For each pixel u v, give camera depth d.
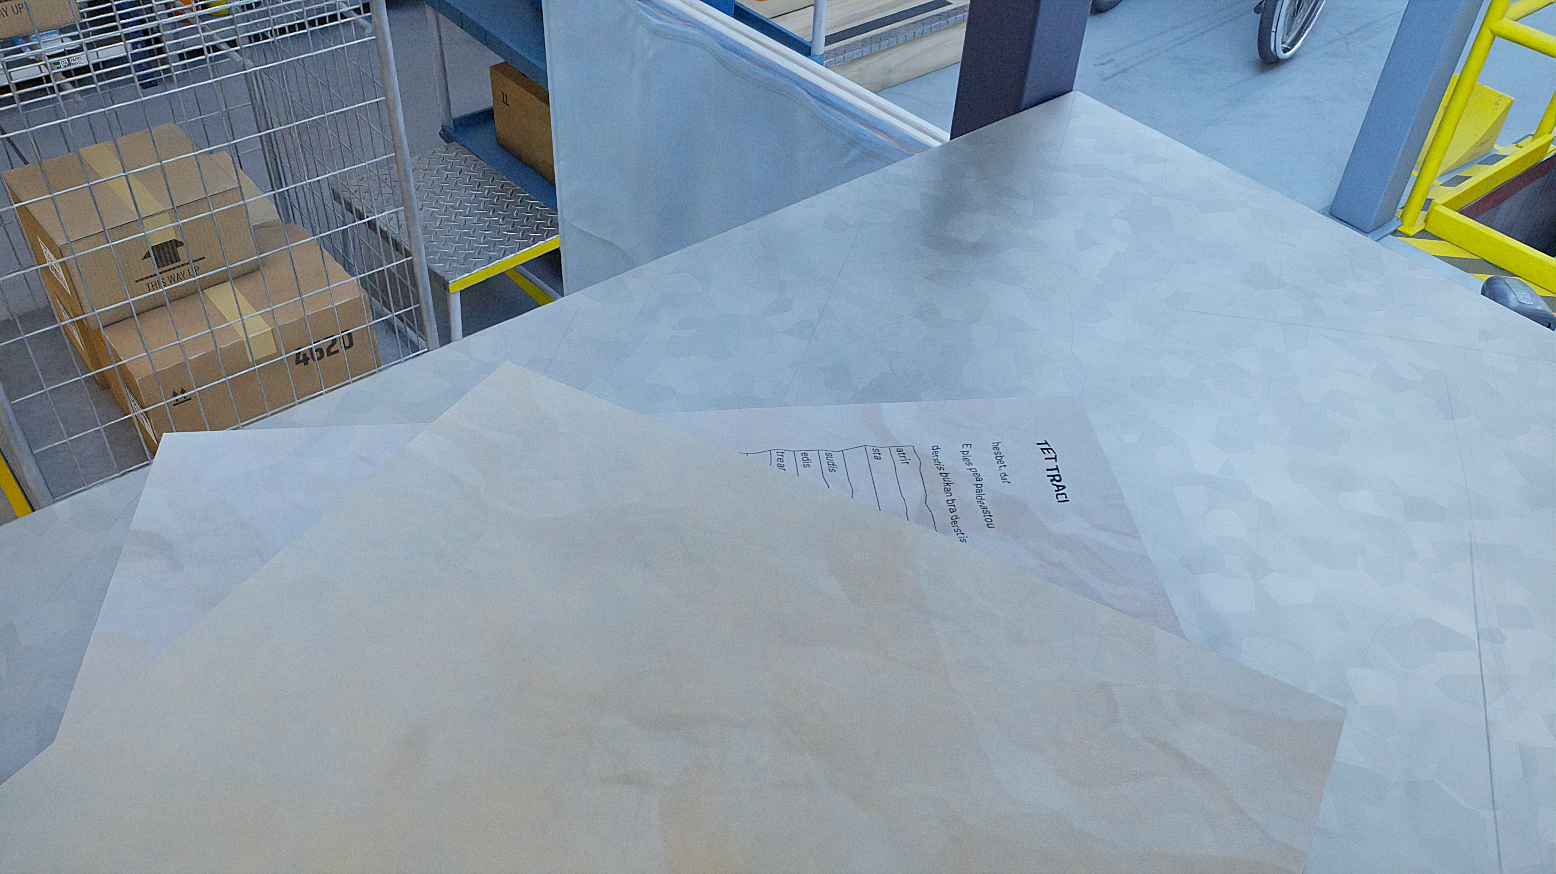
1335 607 0.378
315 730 0.332
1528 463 0.429
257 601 0.363
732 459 0.412
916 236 0.516
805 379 0.447
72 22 1.931
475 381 0.439
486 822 0.313
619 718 0.336
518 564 0.376
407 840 0.310
